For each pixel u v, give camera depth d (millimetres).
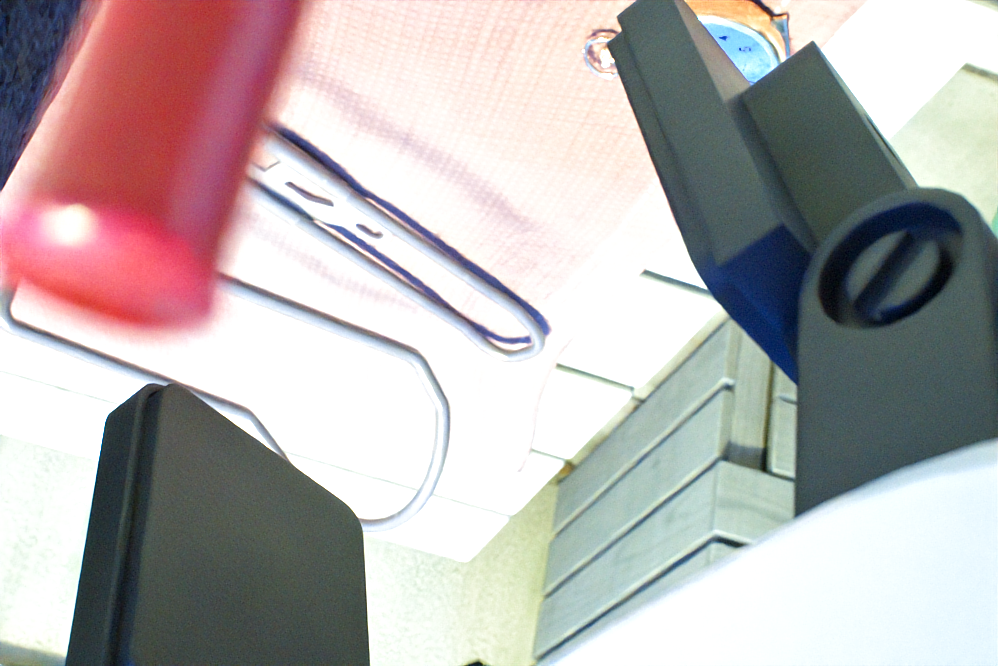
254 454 144
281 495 144
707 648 57
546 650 2092
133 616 115
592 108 330
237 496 137
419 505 355
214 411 143
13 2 178
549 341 429
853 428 78
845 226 88
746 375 1712
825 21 291
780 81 111
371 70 331
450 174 363
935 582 52
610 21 301
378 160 363
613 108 328
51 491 2063
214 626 122
